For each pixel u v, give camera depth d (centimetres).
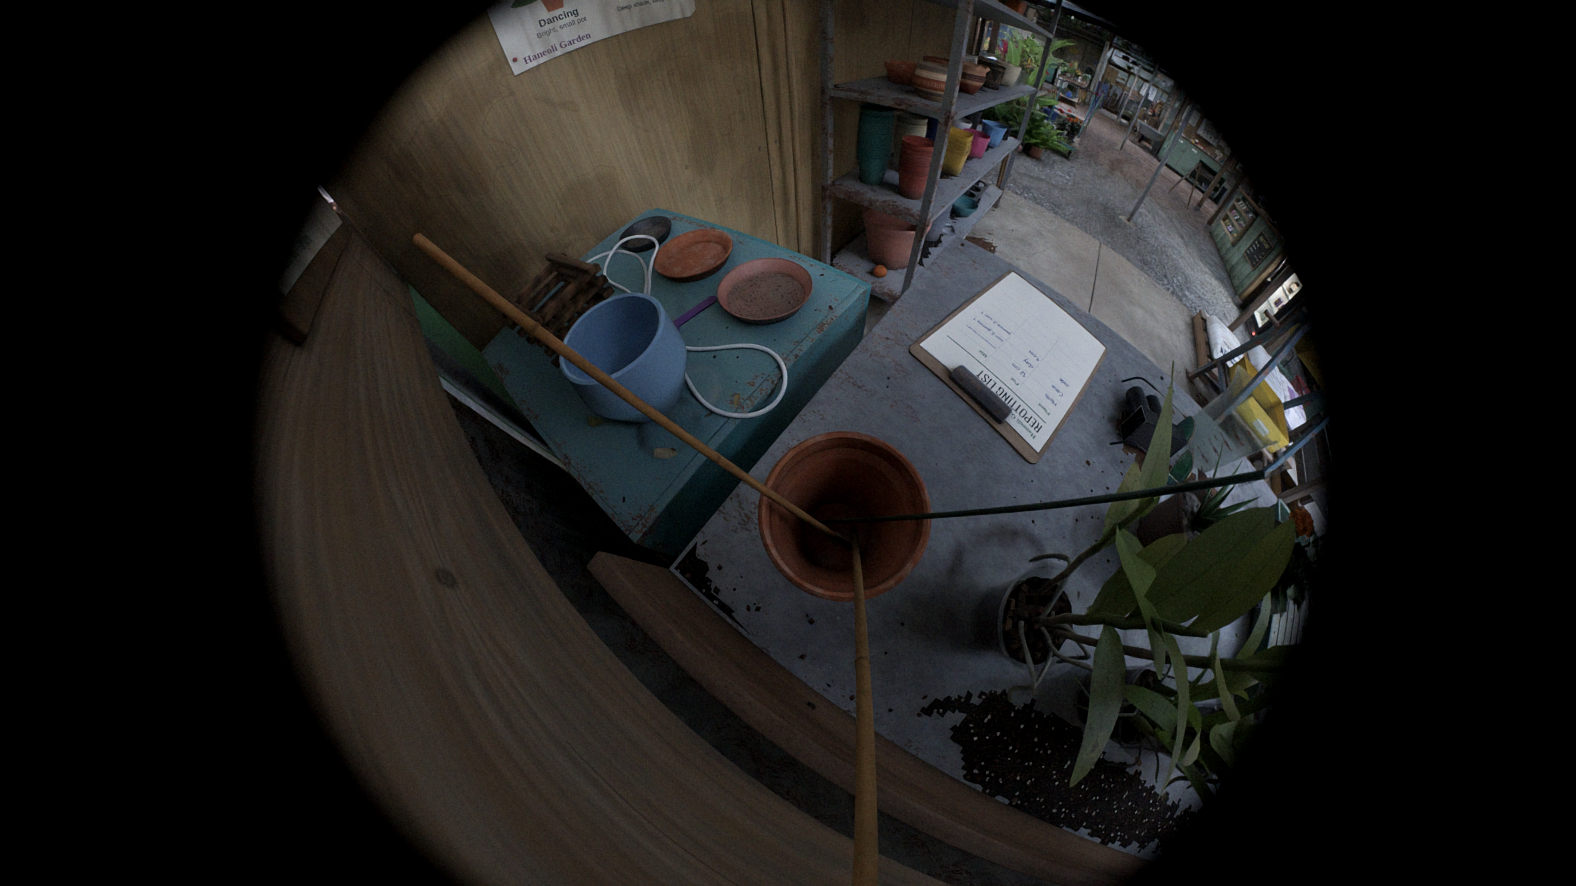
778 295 49.3
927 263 151.9
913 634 31.8
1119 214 211.4
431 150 26.9
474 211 41.3
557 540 52.5
